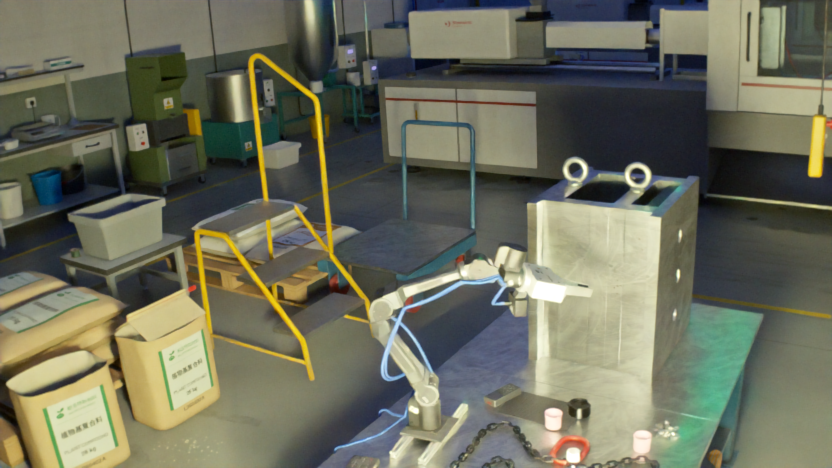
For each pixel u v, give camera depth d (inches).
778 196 222.56
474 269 77.14
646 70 254.80
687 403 86.59
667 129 237.48
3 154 230.85
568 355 98.45
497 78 275.26
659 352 92.99
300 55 357.80
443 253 179.16
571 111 253.38
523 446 81.12
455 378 96.32
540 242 94.94
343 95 409.30
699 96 228.81
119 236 171.04
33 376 117.88
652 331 89.26
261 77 325.42
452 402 90.81
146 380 127.81
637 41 255.97
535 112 260.34
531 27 274.64
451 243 182.98
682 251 96.63
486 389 93.23
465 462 79.04
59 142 248.12
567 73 279.75
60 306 137.21
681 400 87.33
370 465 78.12
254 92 160.17
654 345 90.16
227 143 324.10
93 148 261.55
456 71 300.44
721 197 229.72
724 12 209.73
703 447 78.01
